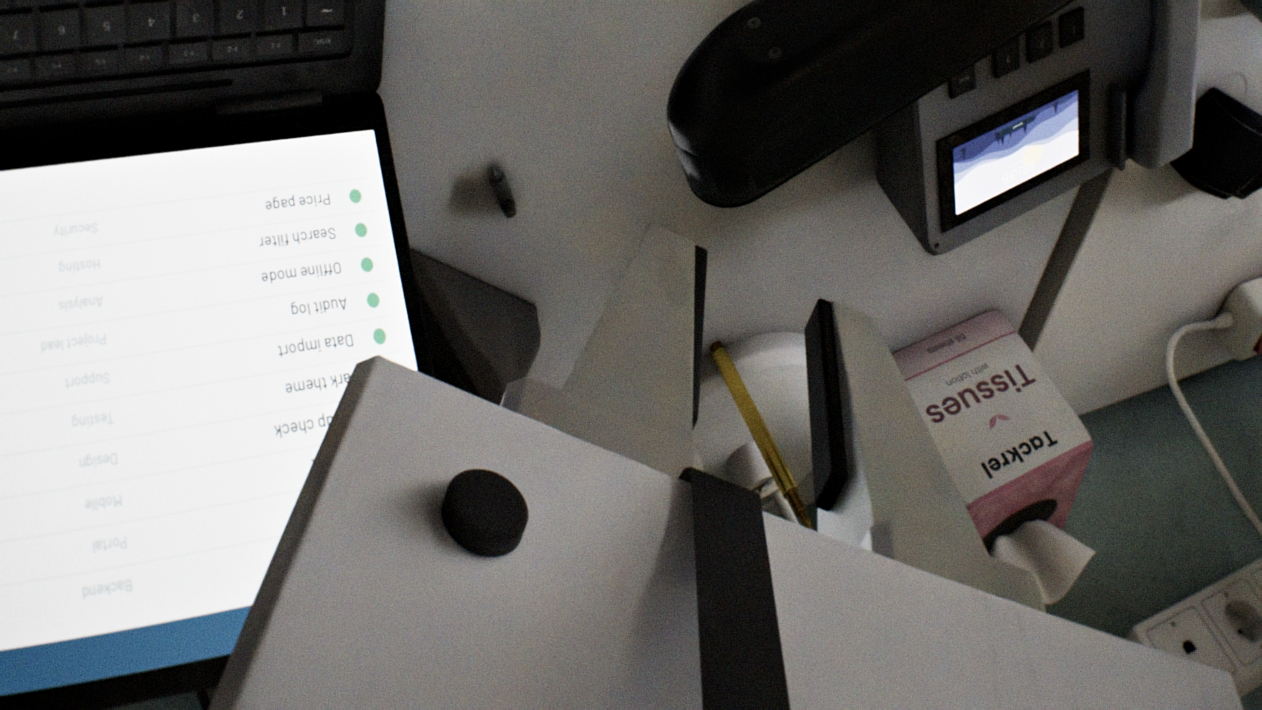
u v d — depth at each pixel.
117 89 0.461
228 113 0.486
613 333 0.126
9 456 0.390
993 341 0.843
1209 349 1.099
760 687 0.070
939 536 0.118
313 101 0.502
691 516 0.088
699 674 0.076
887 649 0.085
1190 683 0.094
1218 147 0.811
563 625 0.075
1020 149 0.670
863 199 0.728
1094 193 0.858
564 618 0.075
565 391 0.113
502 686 0.069
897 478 0.124
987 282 0.844
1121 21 0.667
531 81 0.568
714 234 0.686
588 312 0.676
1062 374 0.979
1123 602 0.947
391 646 0.068
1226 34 0.811
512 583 0.076
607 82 0.589
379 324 0.468
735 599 0.078
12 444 0.393
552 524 0.082
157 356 0.429
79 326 0.422
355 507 0.075
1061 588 0.779
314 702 0.063
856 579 0.090
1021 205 0.689
